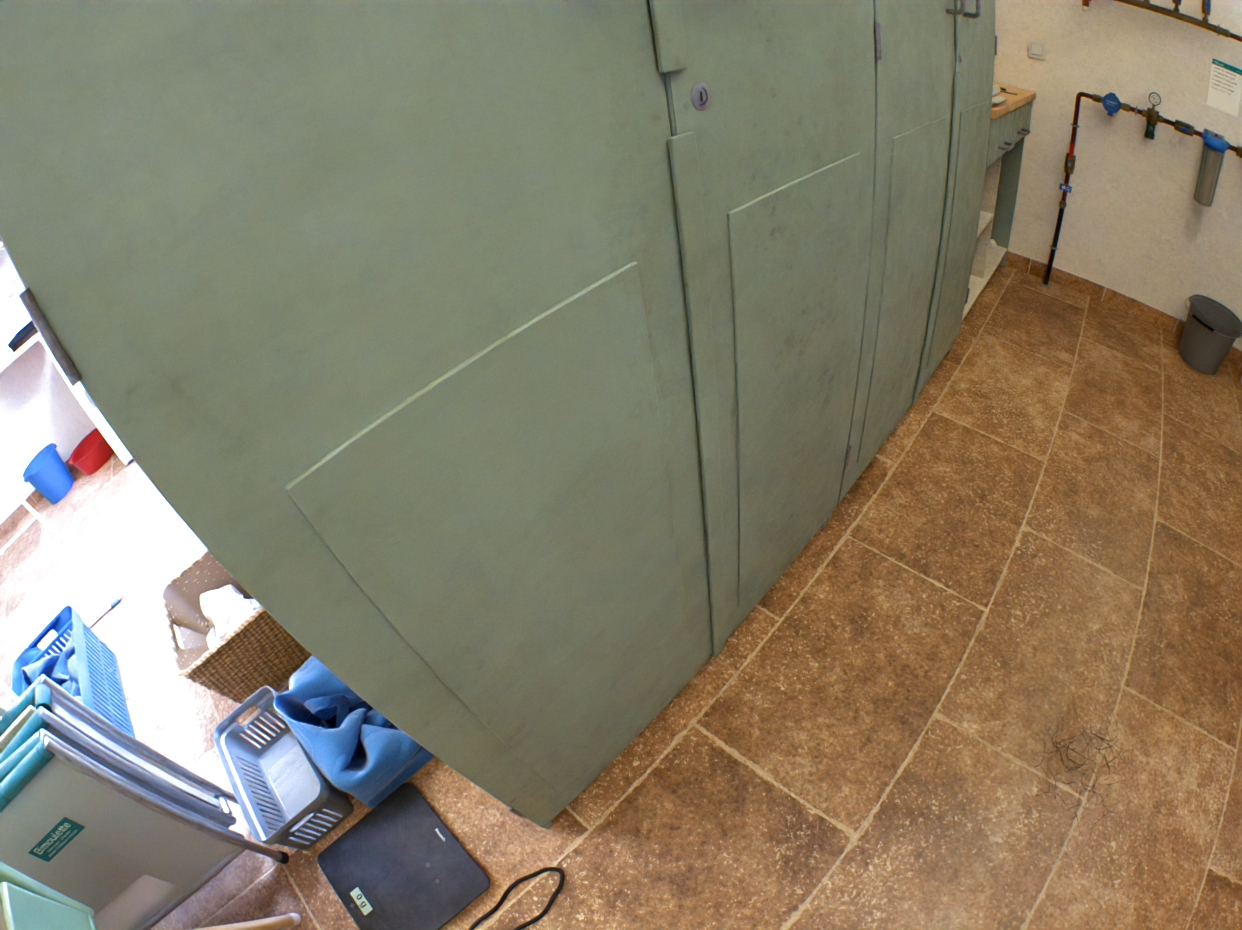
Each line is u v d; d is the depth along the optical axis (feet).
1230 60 2.967
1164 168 4.698
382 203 0.993
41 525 6.481
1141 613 3.293
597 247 1.472
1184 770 2.317
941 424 5.213
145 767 2.245
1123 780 2.477
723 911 2.602
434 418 1.307
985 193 5.897
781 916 2.520
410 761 3.383
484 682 1.874
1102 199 5.732
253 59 0.663
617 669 2.600
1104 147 5.249
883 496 4.685
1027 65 5.348
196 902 2.573
